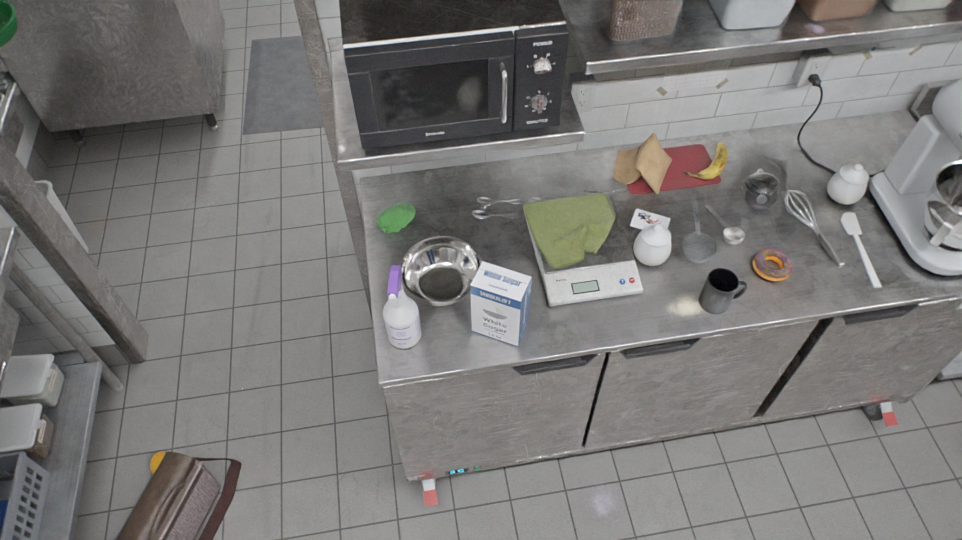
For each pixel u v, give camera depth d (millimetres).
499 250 2028
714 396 2222
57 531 2214
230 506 2509
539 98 1562
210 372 2824
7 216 2123
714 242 2043
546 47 1472
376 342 1850
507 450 2286
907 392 2490
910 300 1923
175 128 3660
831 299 1925
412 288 1914
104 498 2526
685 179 2185
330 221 3286
